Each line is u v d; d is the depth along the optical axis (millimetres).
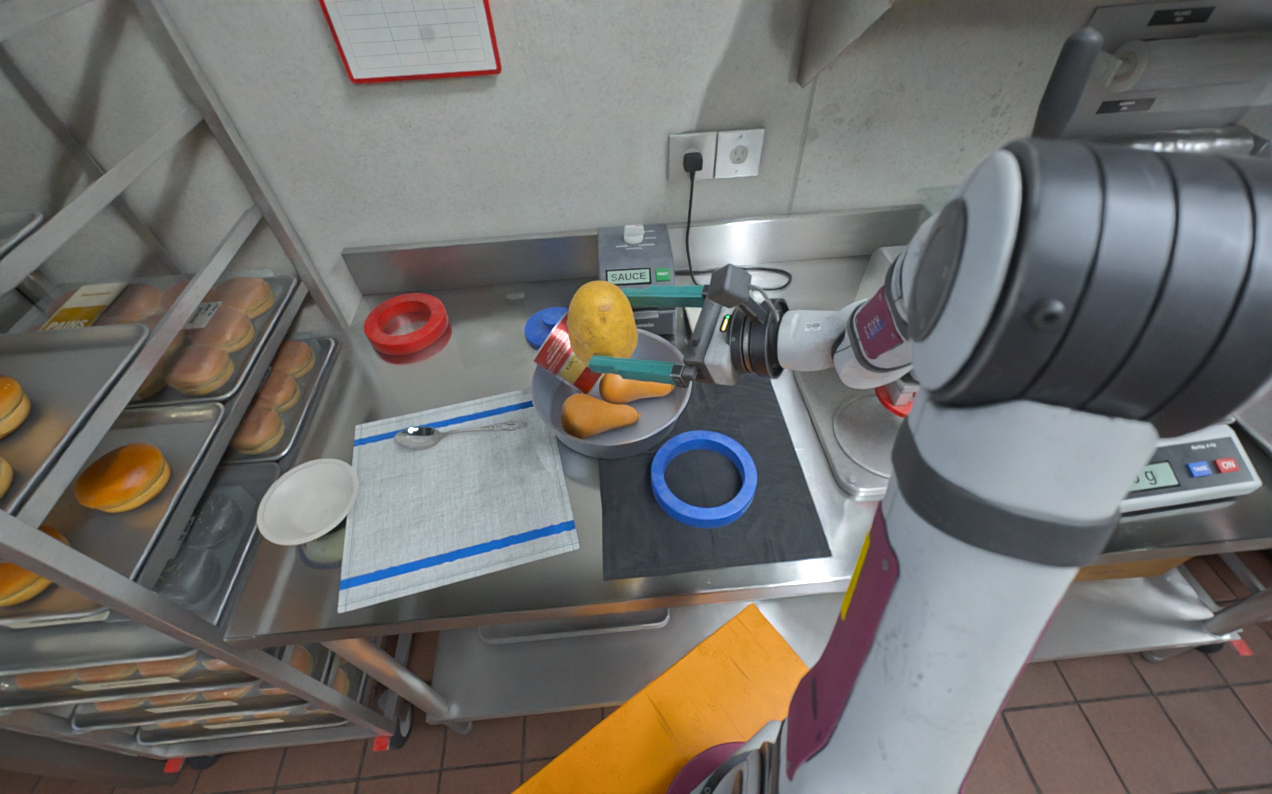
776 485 765
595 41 819
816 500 749
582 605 665
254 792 1285
